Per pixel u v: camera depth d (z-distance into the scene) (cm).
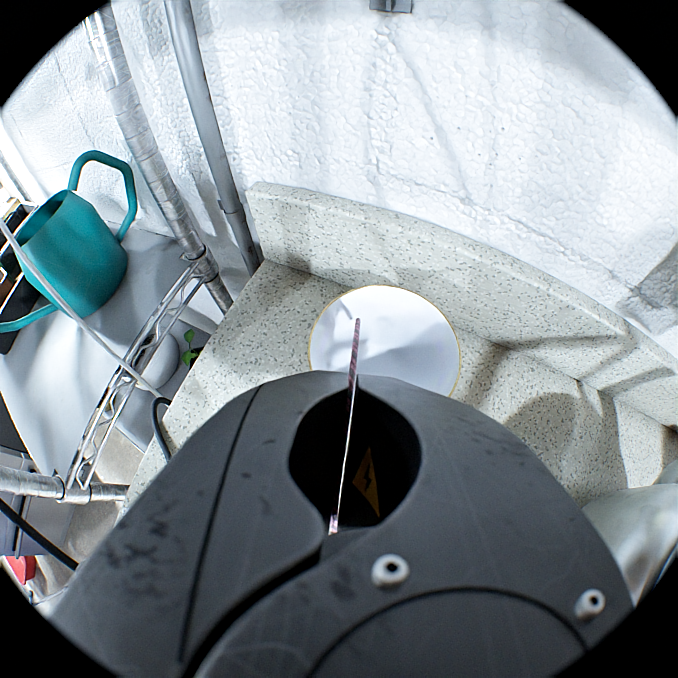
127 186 26.0
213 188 25.1
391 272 22.8
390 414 6.3
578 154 9.4
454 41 7.8
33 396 21.3
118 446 100.7
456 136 12.7
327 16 8.5
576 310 16.1
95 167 27.5
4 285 22.7
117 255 27.2
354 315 20.0
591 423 20.0
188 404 22.0
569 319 17.1
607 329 15.4
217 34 10.2
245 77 13.4
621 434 18.9
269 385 6.9
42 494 14.0
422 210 18.7
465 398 22.1
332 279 27.2
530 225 15.1
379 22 8.2
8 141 24.5
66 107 16.6
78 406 21.3
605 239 12.2
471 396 22.1
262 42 10.7
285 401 5.8
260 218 23.5
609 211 10.6
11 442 51.3
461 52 8.2
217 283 35.1
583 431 19.8
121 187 30.3
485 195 15.2
